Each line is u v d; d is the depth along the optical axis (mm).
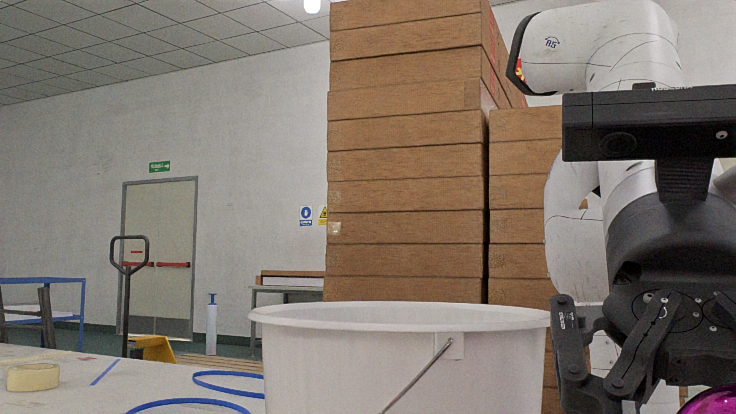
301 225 7431
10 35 7391
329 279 2364
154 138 8838
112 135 9298
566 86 644
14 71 8786
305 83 7582
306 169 7466
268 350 511
